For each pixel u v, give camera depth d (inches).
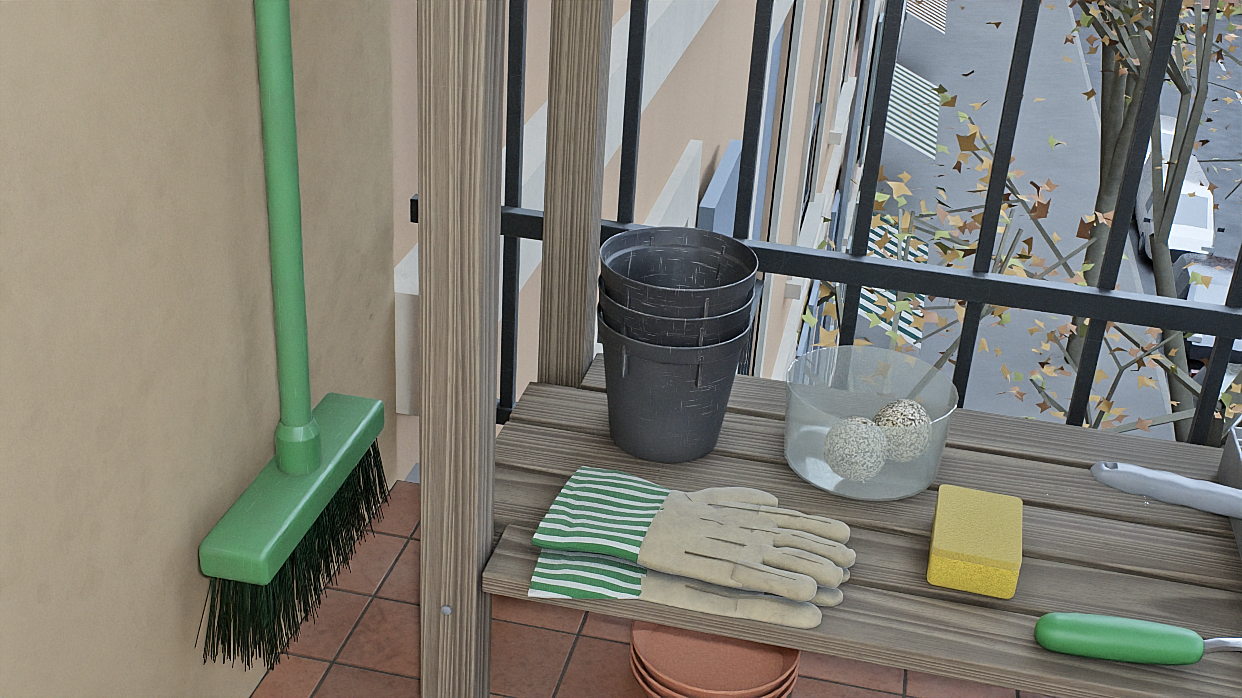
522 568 42.57
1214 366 52.28
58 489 35.08
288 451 43.37
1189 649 39.55
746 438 50.04
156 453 39.76
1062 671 39.84
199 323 41.14
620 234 48.22
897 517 46.19
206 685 45.35
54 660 36.10
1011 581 42.24
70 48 32.78
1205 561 45.02
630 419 47.73
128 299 37.01
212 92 39.82
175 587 42.16
